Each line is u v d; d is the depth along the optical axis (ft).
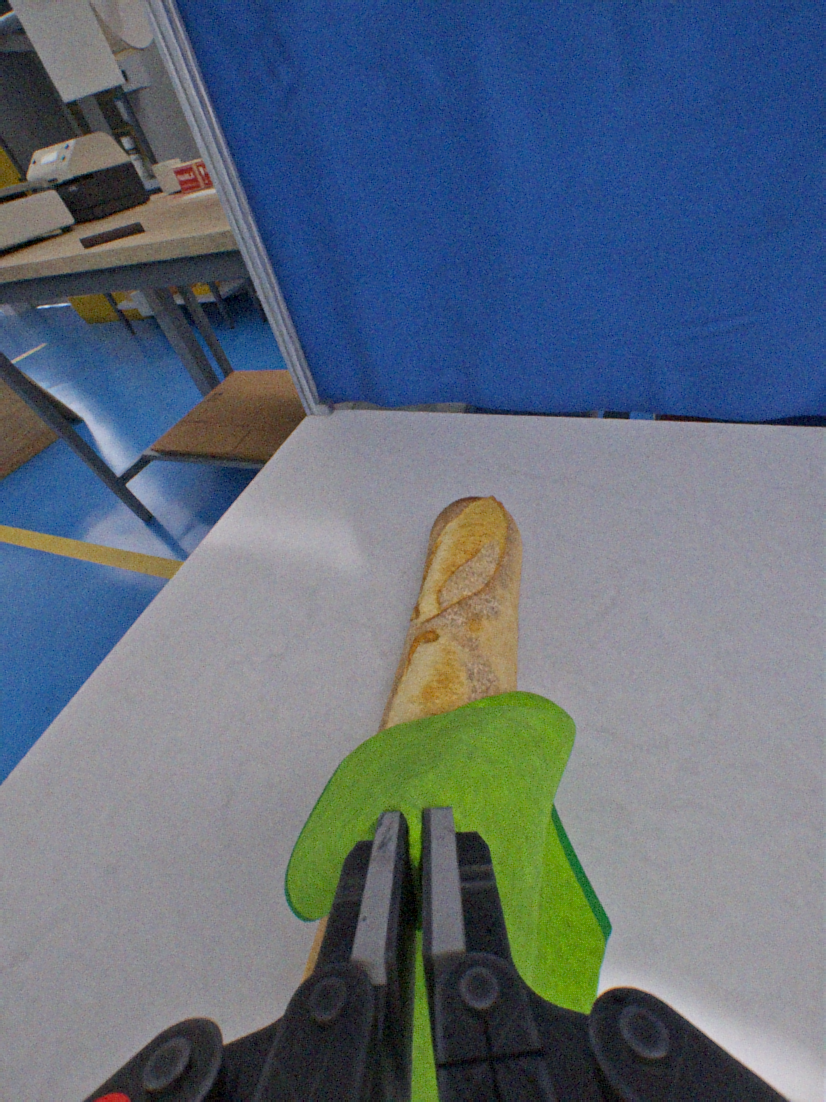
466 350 1.538
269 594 1.214
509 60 0.936
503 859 0.377
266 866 0.771
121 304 10.827
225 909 0.738
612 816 0.734
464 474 1.426
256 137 1.225
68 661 4.123
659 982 0.595
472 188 1.147
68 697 3.839
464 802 0.356
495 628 0.838
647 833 0.710
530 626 1.006
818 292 1.064
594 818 0.736
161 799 0.882
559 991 0.567
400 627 1.066
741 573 1.004
